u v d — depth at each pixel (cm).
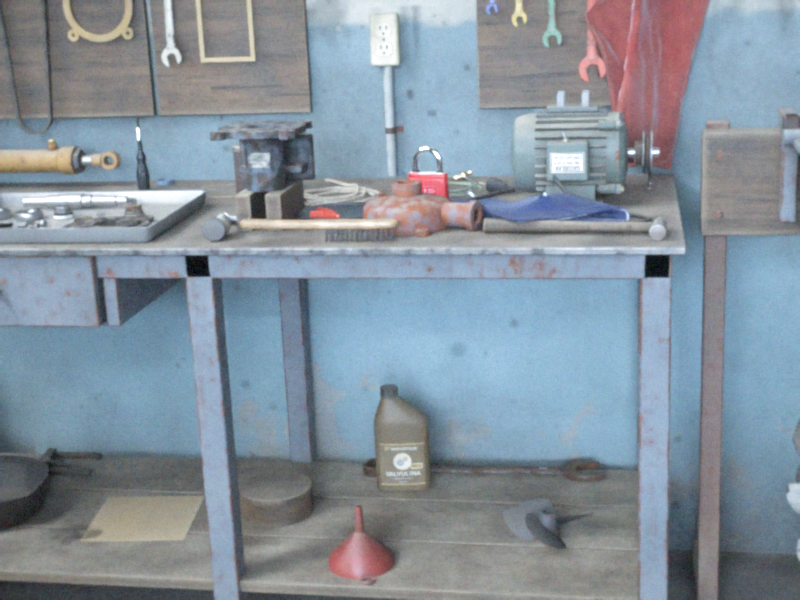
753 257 269.9
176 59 277.6
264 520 258.9
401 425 269.0
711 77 261.5
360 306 288.0
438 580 234.6
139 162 270.8
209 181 280.4
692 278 273.3
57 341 303.5
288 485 264.2
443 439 293.3
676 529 289.4
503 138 272.2
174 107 280.6
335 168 280.3
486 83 267.5
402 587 232.7
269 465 290.6
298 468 288.1
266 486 264.2
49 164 276.6
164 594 280.7
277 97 276.0
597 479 273.9
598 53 261.9
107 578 242.4
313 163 237.4
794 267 269.0
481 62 266.5
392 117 272.7
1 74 285.4
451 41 268.6
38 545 256.0
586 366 282.7
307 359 286.2
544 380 285.2
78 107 284.4
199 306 223.0
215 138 223.0
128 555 249.9
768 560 283.6
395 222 214.8
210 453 230.4
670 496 287.5
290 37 272.0
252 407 299.4
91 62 281.1
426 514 262.0
